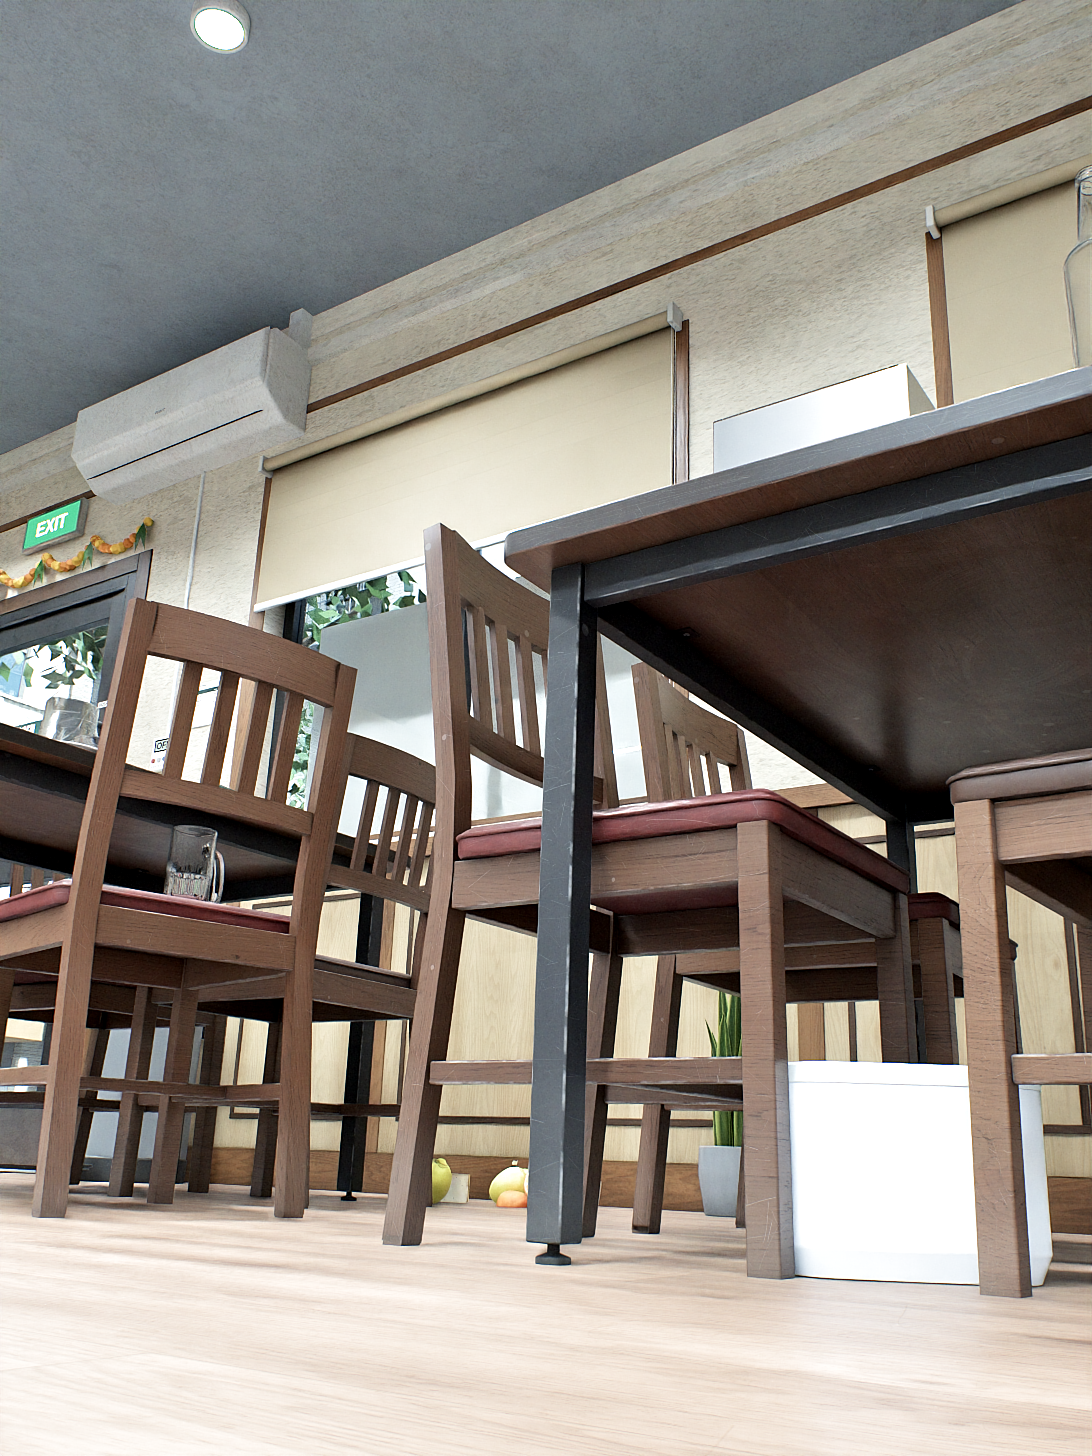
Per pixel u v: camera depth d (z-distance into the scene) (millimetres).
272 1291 876
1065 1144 2427
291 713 2051
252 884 3107
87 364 4842
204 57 3462
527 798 3772
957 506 1177
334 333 4427
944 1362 659
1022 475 1150
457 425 3927
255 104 3611
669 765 2105
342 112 3628
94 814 1834
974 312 3029
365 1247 1331
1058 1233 2365
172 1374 540
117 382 4949
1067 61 3093
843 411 1255
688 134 3659
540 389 3769
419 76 3497
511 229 4050
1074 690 1719
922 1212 1149
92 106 3639
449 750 1531
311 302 4442
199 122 3682
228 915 1986
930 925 1701
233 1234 1459
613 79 3483
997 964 1116
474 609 1709
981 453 1166
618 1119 2964
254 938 1977
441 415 3983
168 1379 528
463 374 3995
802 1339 729
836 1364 638
